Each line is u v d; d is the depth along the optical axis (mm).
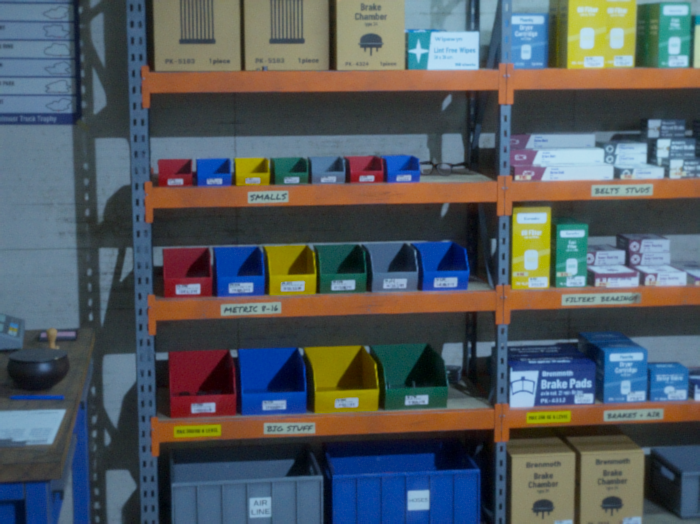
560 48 4586
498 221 4528
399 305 4516
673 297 4632
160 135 4829
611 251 4774
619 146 4710
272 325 4983
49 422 3210
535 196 4519
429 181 4524
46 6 4710
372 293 4522
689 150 4693
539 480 4695
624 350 4673
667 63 4533
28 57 4728
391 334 5045
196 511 4591
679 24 4518
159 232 4880
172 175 4376
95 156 4812
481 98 4762
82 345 4044
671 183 4571
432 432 5122
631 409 4674
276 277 4470
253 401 4535
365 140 4924
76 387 3552
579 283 4611
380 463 5050
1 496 2953
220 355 4845
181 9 4352
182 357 4827
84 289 4877
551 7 4685
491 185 4494
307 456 4962
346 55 4419
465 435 5128
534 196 4518
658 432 5236
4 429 3155
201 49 4379
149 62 4787
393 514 4685
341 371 4905
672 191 4576
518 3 4920
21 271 4839
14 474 2919
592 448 4760
